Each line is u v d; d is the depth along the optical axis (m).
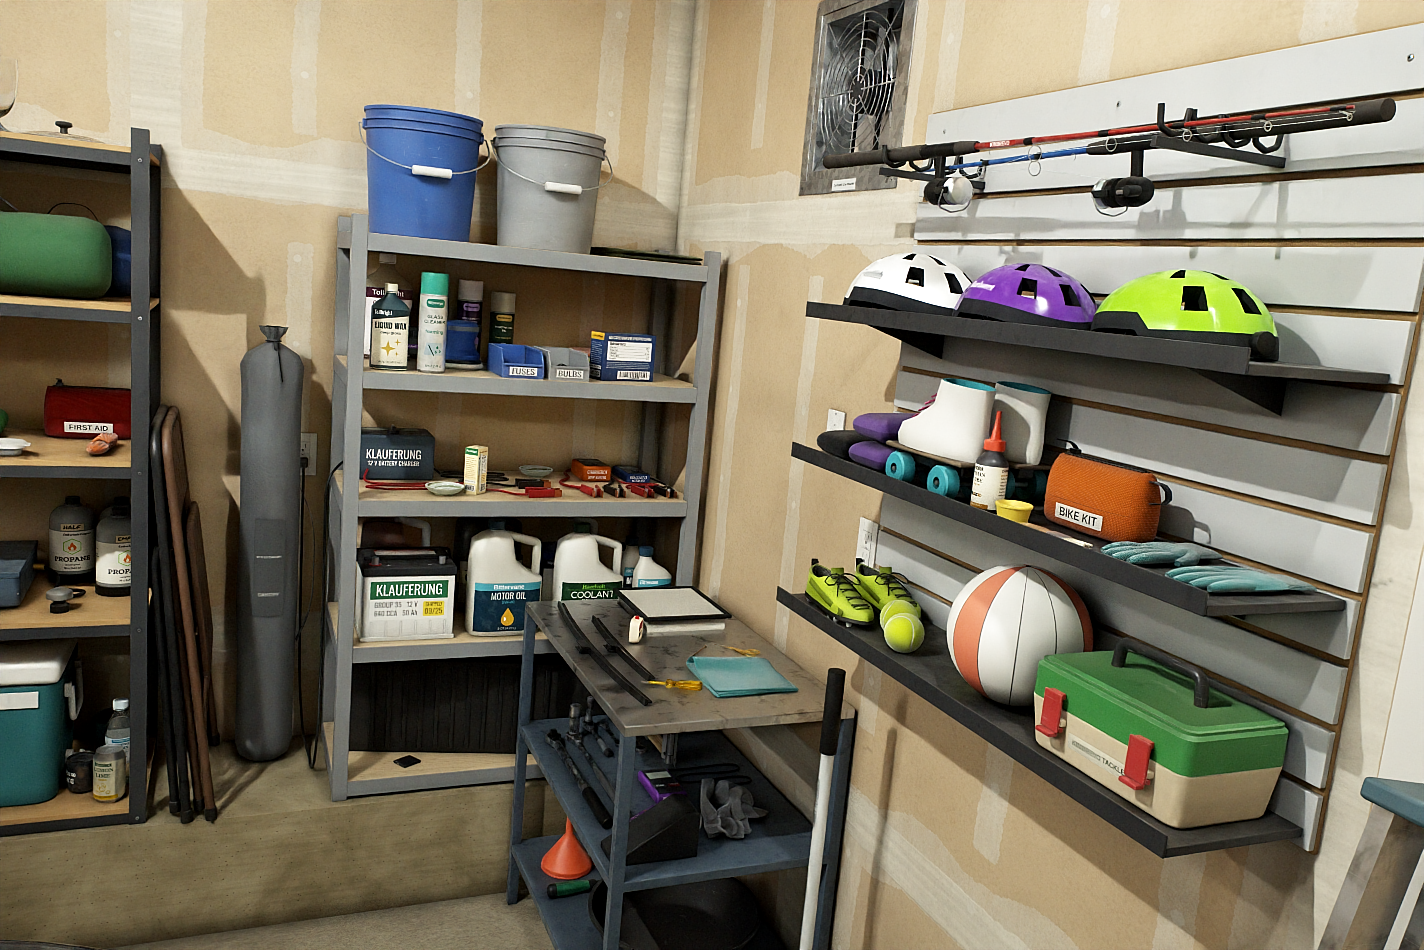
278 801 2.752
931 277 1.798
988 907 1.890
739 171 2.877
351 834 2.779
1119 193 1.465
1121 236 1.606
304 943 2.683
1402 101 1.226
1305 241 1.343
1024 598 1.554
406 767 2.882
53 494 2.783
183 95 2.728
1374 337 1.250
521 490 2.950
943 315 1.784
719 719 2.158
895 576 2.154
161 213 2.757
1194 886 1.491
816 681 2.417
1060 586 1.582
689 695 2.267
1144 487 1.436
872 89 2.285
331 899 2.791
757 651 2.575
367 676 2.916
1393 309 1.231
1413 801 1.090
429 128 2.630
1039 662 1.484
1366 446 1.256
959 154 1.657
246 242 2.843
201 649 2.603
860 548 2.281
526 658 2.805
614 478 3.230
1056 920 1.736
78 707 2.694
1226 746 1.272
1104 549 1.385
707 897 2.651
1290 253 1.350
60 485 2.785
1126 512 1.444
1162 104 1.271
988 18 1.930
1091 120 1.667
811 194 2.510
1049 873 1.752
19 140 2.256
